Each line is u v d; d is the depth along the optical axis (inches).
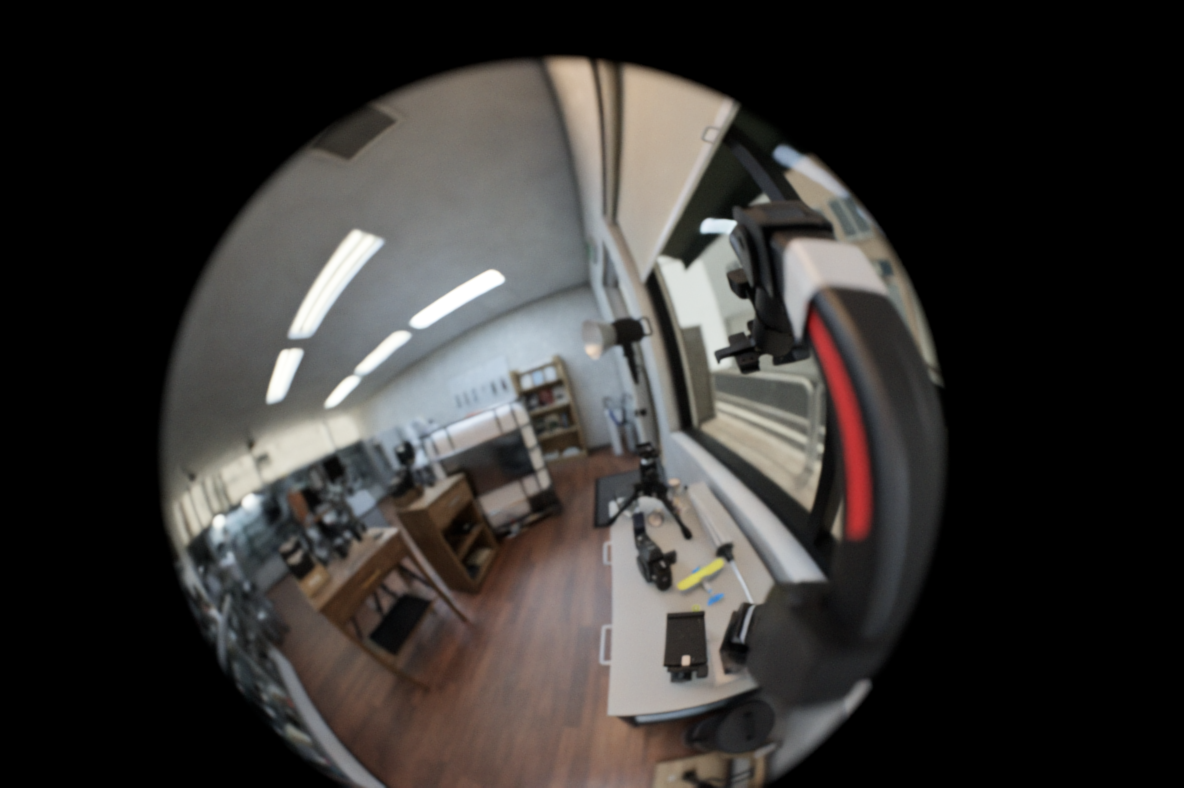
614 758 11.14
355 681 23.27
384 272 41.91
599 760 11.33
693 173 6.45
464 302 87.72
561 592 49.72
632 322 32.02
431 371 143.23
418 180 17.27
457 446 68.33
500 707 23.50
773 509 15.75
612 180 18.25
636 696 8.55
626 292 43.00
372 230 24.29
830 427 7.47
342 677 22.78
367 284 42.24
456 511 56.13
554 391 131.35
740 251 3.60
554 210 41.94
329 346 58.67
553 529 76.94
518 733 18.06
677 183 9.32
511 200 34.10
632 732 15.05
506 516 81.69
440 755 11.20
